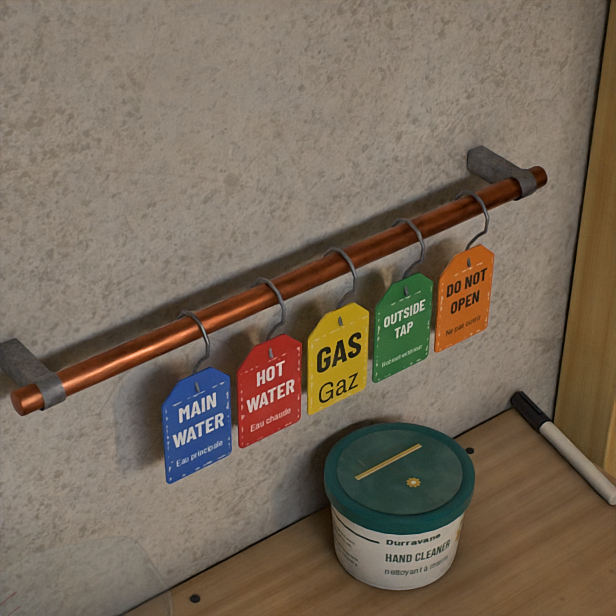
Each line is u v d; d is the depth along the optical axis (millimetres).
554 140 1190
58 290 954
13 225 907
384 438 1177
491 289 1235
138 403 1047
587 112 1199
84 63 882
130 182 947
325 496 1233
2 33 839
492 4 1071
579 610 1147
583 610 1147
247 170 1003
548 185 1214
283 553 1190
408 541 1122
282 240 1056
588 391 1328
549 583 1168
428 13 1036
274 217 1040
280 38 965
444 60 1069
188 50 924
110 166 931
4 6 831
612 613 1145
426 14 1035
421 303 1104
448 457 1161
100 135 915
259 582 1166
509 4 1082
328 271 1015
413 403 1245
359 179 1074
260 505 1186
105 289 977
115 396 1030
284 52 973
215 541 1174
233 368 1090
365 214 1096
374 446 1170
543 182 1111
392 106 1059
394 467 1151
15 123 873
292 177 1032
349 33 1000
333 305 1123
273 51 967
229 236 1023
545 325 1309
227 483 1148
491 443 1293
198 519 1148
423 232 1055
